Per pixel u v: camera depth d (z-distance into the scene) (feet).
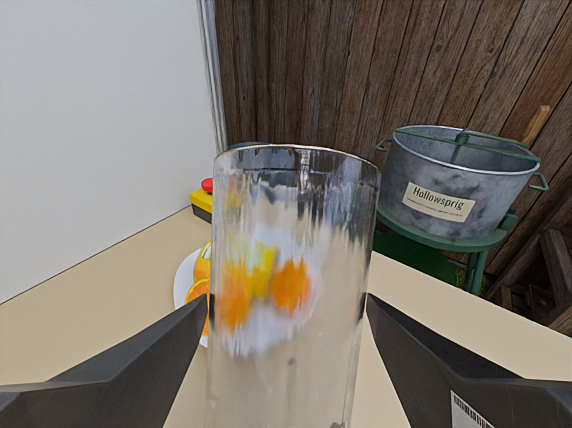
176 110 1.526
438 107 3.738
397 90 3.929
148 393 0.252
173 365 0.294
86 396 0.185
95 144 1.245
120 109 1.279
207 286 0.990
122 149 1.355
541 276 4.034
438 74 3.558
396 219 2.592
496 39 3.090
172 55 1.391
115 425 0.212
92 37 1.092
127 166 1.409
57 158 1.143
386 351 0.326
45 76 1.018
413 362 0.271
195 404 0.888
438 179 2.161
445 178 2.124
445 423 0.228
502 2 2.926
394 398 0.931
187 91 1.540
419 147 3.130
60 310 1.153
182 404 0.886
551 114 3.148
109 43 1.147
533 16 2.848
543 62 2.968
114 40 1.158
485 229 2.349
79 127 1.168
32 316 1.124
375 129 4.388
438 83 3.605
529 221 3.777
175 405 0.883
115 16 1.130
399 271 1.442
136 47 1.239
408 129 2.929
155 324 0.294
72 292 1.232
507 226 2.491
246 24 4.413
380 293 1.312
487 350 1.093
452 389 0.218
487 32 3.104
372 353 1.060
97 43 1.113
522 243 3.963
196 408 0.879
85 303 1.187
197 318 0.348
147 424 0.253
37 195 1.133
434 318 1.208
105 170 1.324
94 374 0.213
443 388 0.229
